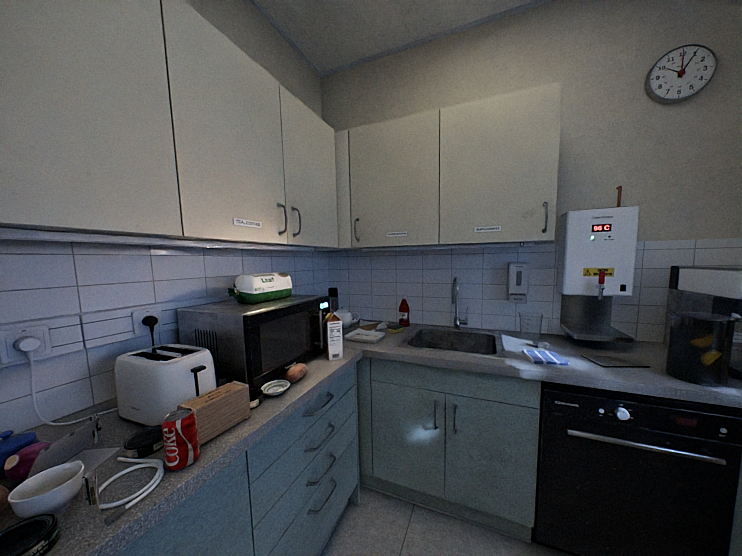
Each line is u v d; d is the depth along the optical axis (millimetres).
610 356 1178
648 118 1307
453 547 1221
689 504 939
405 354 1262
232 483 694
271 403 843
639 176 1343
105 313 830
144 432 663
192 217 818
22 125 515
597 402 1008
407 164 1450
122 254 907
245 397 750
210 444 657
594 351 1261
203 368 748
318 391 984
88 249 829
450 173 1371
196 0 1123
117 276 896
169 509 519
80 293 814
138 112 686
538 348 1315
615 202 1389
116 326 855
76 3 579
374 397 1395
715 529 919
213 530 648
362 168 1552
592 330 1343
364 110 1854
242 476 723
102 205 625
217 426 680
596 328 1379
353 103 1879
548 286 1538
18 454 539
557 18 1400
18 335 668
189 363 742
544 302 1554
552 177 1207
